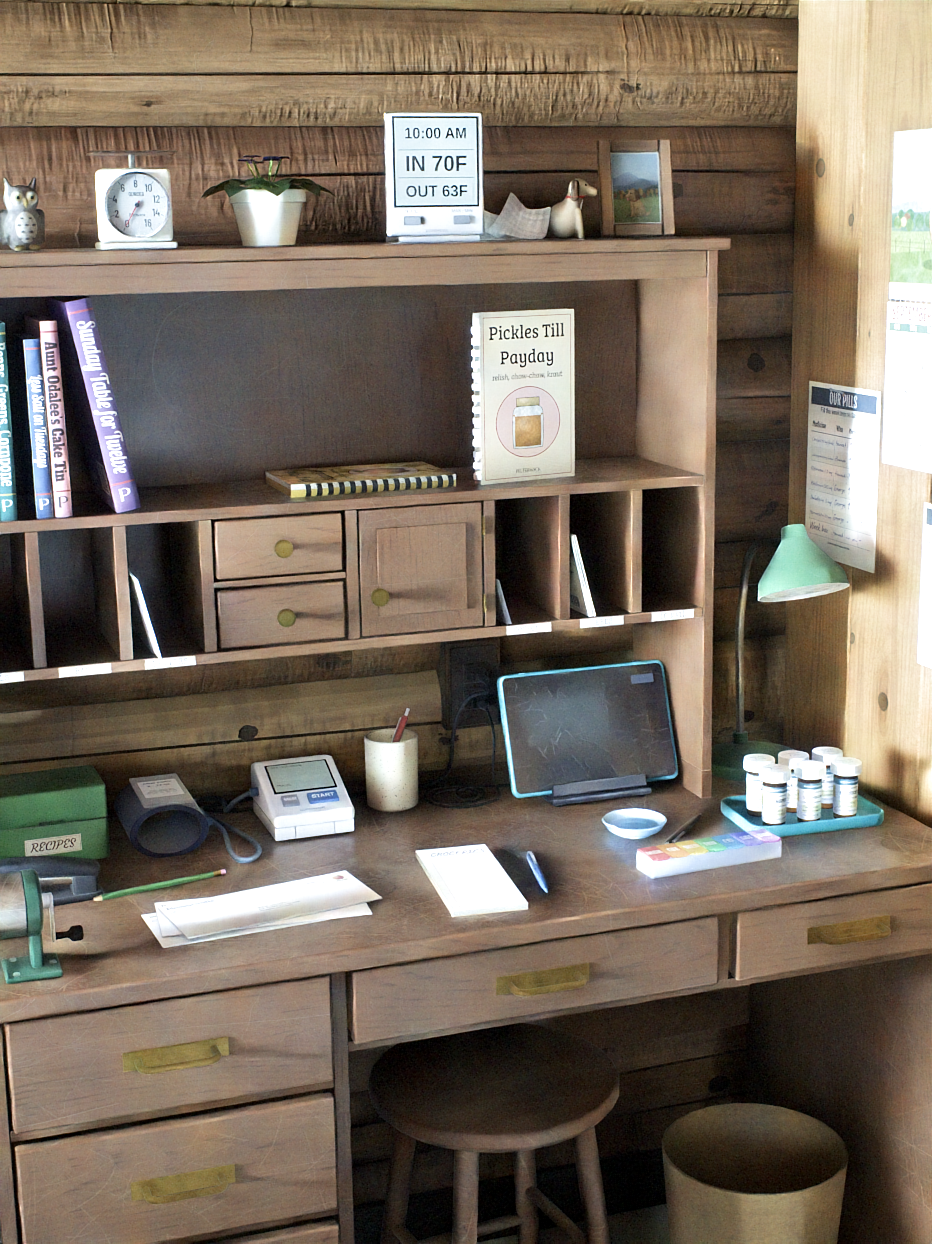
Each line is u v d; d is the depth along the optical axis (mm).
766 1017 2797
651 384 2536
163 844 2336
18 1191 1943
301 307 2404
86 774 2327
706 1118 2603
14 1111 1918
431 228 2289
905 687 2454
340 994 2034
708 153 2572
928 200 2297
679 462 2473
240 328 2383
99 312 2319
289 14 2358
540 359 2359
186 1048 1967
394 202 2266
